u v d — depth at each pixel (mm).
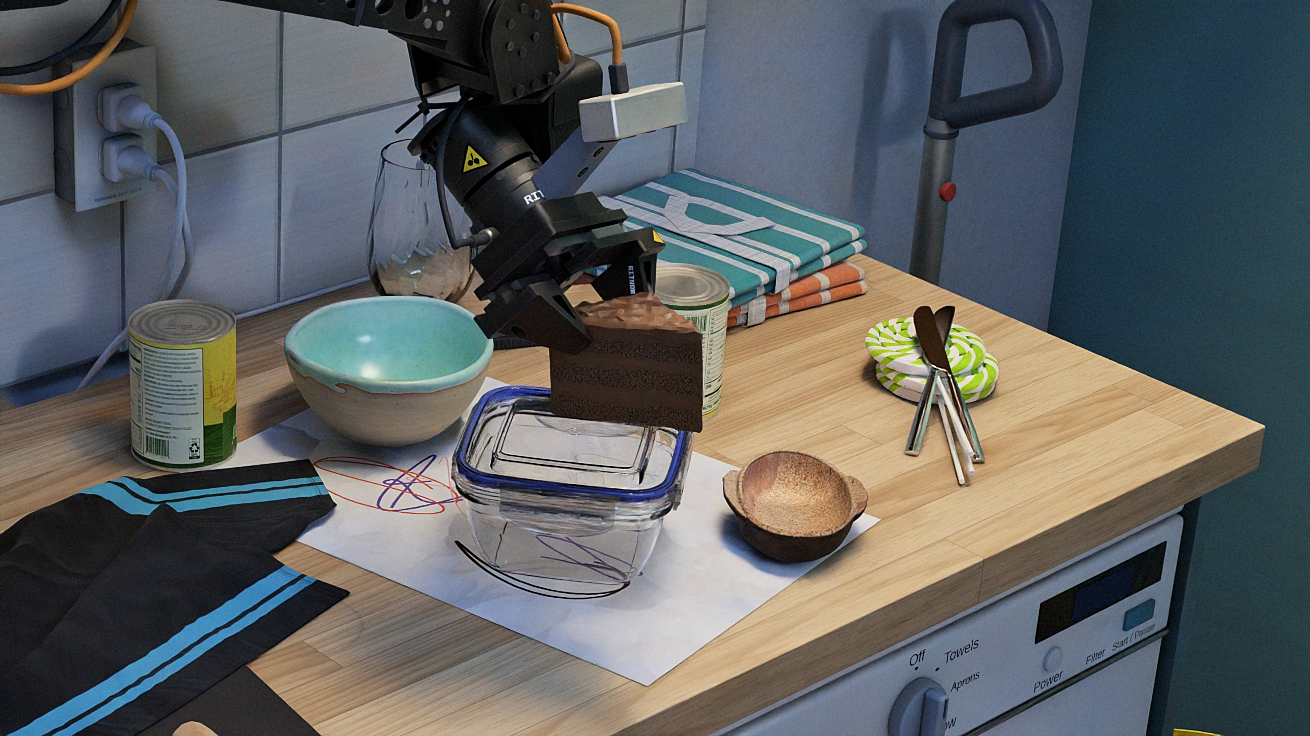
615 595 1906
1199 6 2890
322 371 2024
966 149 2917
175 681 1765
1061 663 2182
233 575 1881
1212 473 2183
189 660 1789
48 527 1888
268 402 2139
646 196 2447
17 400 2153
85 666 1765
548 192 1753
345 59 2257
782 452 2046
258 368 2191
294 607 1862
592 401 1739
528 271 1756
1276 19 2827
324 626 1846
